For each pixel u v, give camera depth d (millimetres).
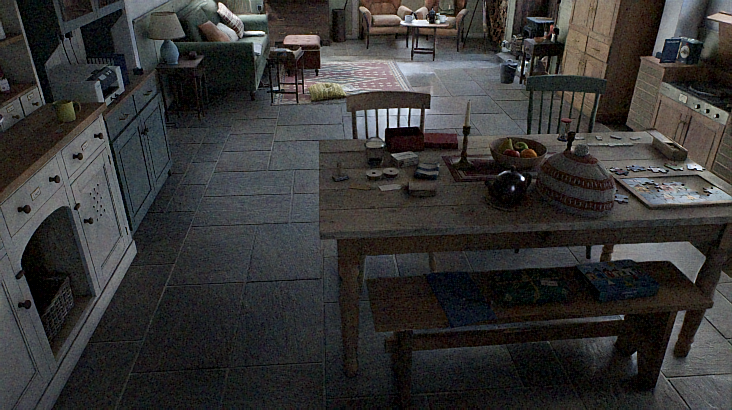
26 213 1976
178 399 2187
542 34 6772
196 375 2303
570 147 2371
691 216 1989
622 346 2422
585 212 1974
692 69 4239
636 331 2251
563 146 2601
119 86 3176
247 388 2240
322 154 2501
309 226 3426
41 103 2665
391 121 5219
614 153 2526
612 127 5091
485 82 6489
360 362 2374
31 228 2061
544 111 5511
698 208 2045
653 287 2048
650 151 2549
